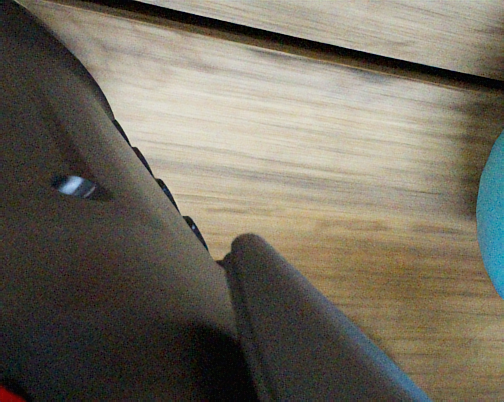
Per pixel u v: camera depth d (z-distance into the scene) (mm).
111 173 94
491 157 199
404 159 206
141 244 67
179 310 59
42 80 117
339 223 207
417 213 216
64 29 160
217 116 181
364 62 198
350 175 202
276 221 199
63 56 148
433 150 209
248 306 55
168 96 174
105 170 93
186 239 91
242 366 58
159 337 55
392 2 186
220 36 176
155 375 53
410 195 212
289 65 182
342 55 199
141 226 71
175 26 171
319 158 196
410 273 224
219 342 58
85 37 162
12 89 107
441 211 219
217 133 182
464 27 197
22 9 148
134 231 69
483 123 212
